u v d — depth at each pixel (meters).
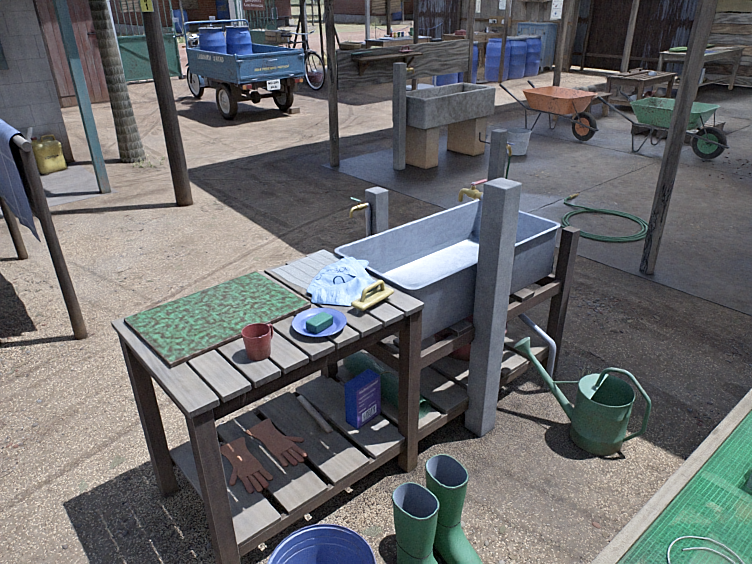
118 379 2.961
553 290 2.679
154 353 1.762
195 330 1.841
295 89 8.935
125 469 2.406
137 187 5.817
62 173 6.283
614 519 2.152
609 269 4.026
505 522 2.146
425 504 1.847
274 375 1.671
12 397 2.841
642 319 3.425
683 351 3.124
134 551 2.052
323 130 8.012
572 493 2.264
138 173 6.258
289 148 7.144
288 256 4.286
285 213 5.099
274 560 1.634
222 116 8.967
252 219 4.977
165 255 4.329
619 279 3.889
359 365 2.588
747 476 1.454
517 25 13.704
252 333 1.751
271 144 7.329
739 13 10.354
